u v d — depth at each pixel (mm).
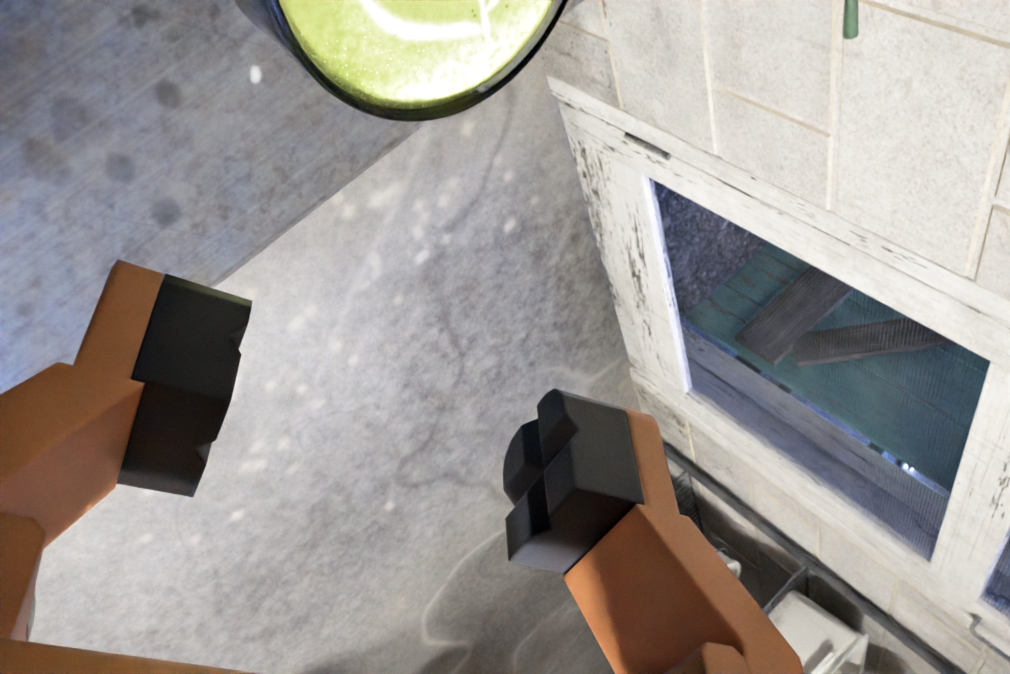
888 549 1800
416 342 1703
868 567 1941
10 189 239
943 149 963
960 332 1155
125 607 1572
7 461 69
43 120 236
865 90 993
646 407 2393
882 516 1892
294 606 1895
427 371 1771
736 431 2009
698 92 1239
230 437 1521
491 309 1799
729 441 2085
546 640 2880
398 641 2261
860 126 1038
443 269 1645
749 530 2429
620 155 1544
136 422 86
